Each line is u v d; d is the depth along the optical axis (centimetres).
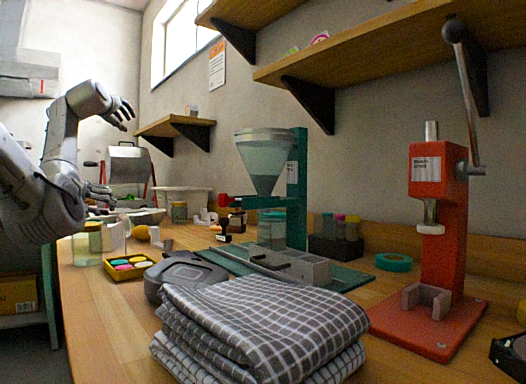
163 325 26.8
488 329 31.0
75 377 23.3
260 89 107.2
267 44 103.5
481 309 34.4
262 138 51.2
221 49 128.9
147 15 231.7
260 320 23.6
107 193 75.8
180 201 114.4
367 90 71.8
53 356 149.5
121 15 231.9
